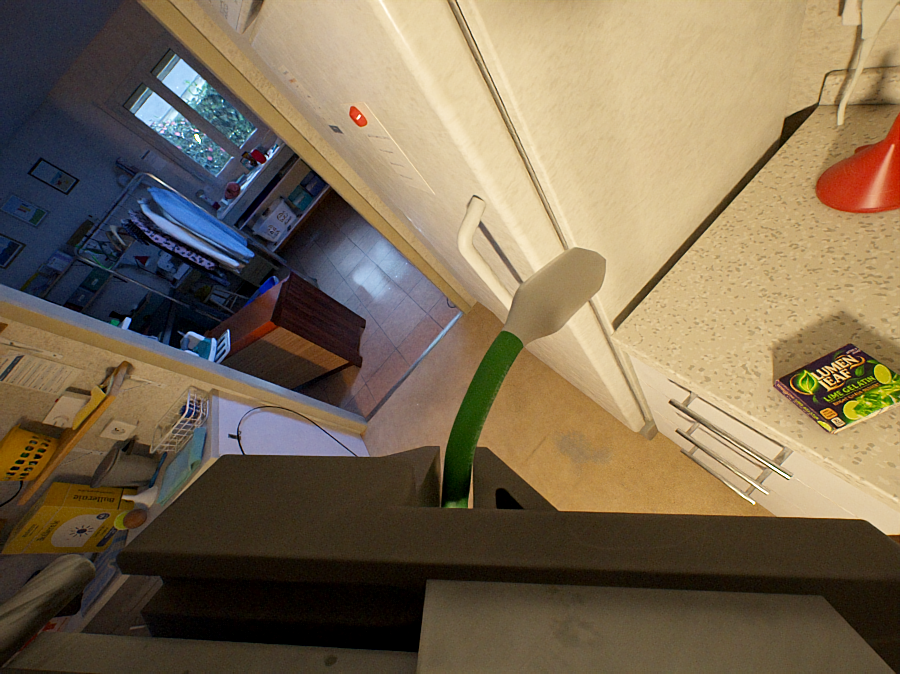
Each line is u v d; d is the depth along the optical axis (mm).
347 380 2421
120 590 1276
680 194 522
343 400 2337
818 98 574
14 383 1100
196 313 4540
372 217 1446
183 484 1181
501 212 363
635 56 347
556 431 1413
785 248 496
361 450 1934
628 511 1149
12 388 1107
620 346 583
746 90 478
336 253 3627
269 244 4507
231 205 3795
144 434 1402
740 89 470
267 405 1642
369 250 3211
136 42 3263
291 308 2052
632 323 572
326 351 2195
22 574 1423
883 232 441
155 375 1313
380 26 235
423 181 476
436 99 269
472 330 1959
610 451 1265
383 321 2517
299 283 2191
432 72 255
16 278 3619
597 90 343
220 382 1453
